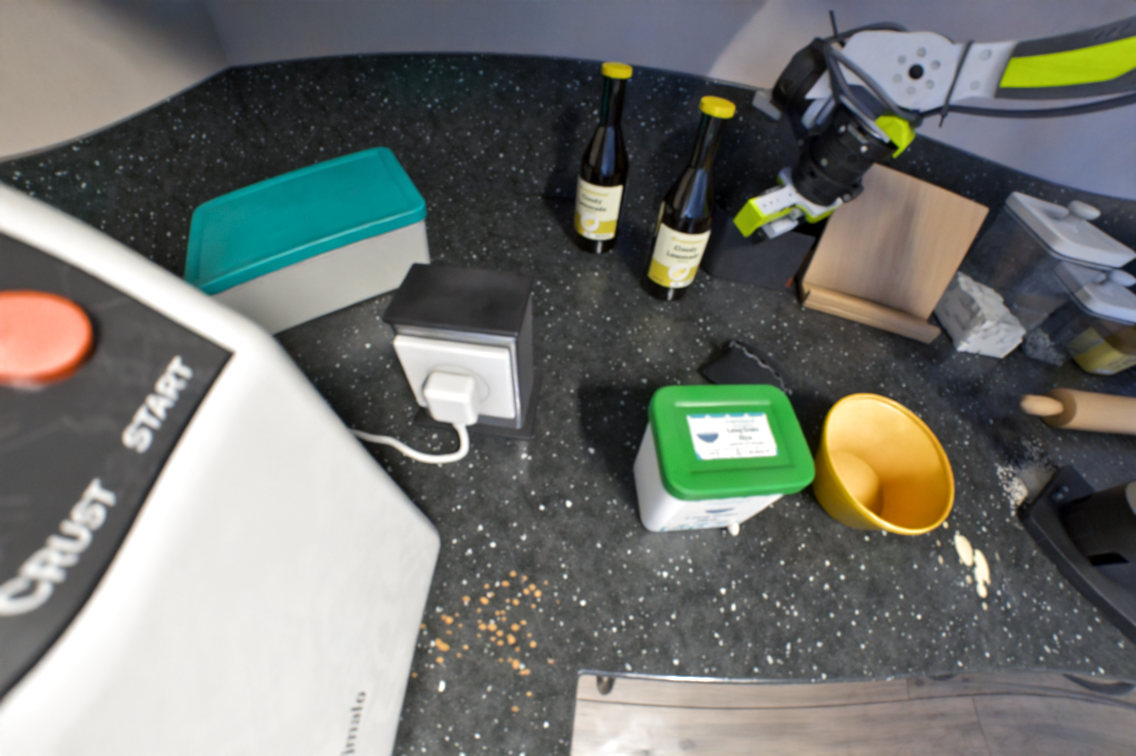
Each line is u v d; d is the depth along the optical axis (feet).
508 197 2.021
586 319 1.551
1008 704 3.078
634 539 1.088
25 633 0.198
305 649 0.458
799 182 1.238
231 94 1.578
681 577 1.035
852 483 1.209
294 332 1.418
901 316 1.606
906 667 0.902
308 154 1.920
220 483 0.334
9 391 0.224
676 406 0.924
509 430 1.239
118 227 1.211
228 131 1.631
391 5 1.390
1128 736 3.003
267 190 1.429
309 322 1.451
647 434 1.012
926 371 1.545
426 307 0.919
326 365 1.343
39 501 0.218
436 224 1.850
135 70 1.173
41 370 0.227
